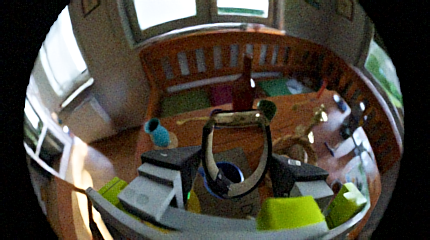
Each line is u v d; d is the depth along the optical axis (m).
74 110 0.752
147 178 0.054
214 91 0.958
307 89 0.982
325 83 0.419
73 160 1.137
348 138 0.350
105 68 0.699
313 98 0.496
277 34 0.715
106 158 1.183
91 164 1.121
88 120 0.892
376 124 0.362
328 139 0.368
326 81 0.408
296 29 0.736
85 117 0.844
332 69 0.860
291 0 0.481
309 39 0.810
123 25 0.505
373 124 0.385
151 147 0.414
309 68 1.029
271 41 0.784
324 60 0.876
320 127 0.406
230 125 0.079
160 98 1.017
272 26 0.839
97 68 0.655
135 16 0.528
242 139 0.410
